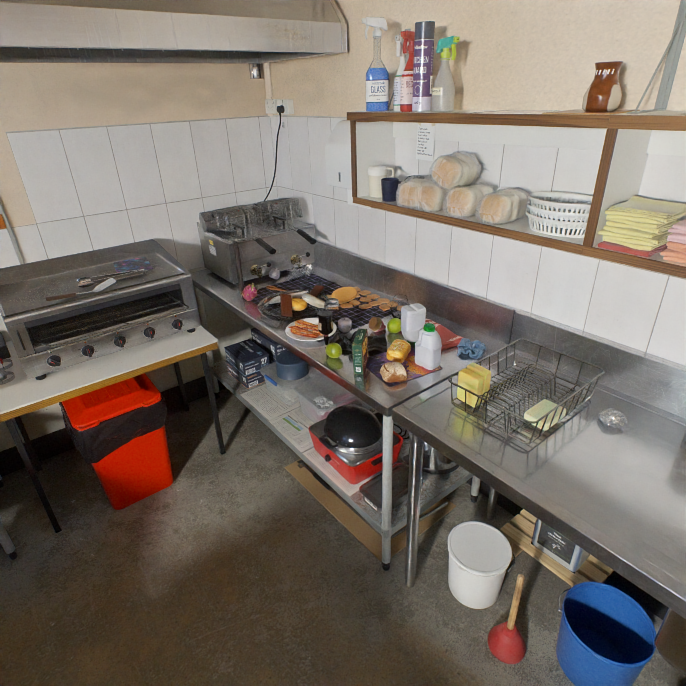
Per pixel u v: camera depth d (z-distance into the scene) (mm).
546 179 1647
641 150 1346
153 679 1701
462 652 1748
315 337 2033
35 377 2066
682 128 1101
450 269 2122
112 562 2137
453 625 1837
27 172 2242
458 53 1769
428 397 1640
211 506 2410
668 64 1277
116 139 2420
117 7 1600
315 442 2294
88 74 2260
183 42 1754
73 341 2099
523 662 1711
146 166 2551
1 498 2506
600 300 1629
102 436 2146
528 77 1593
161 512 2386
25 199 2279
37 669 1744
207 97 2626
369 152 2075
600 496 1229
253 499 2443
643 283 1503
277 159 2966
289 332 2075
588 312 1677
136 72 2377
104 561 2143
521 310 1882
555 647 1753
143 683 1690
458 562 1806
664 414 1514
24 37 1479
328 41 2103
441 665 1711
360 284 2621
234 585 2017
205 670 1722
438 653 1747
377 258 2500
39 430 2696
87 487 2557
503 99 1686
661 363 1497
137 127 2459
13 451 2644
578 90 1484
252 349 2951
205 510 2388
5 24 1442
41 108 2196
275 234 2653
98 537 2262
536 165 1659
